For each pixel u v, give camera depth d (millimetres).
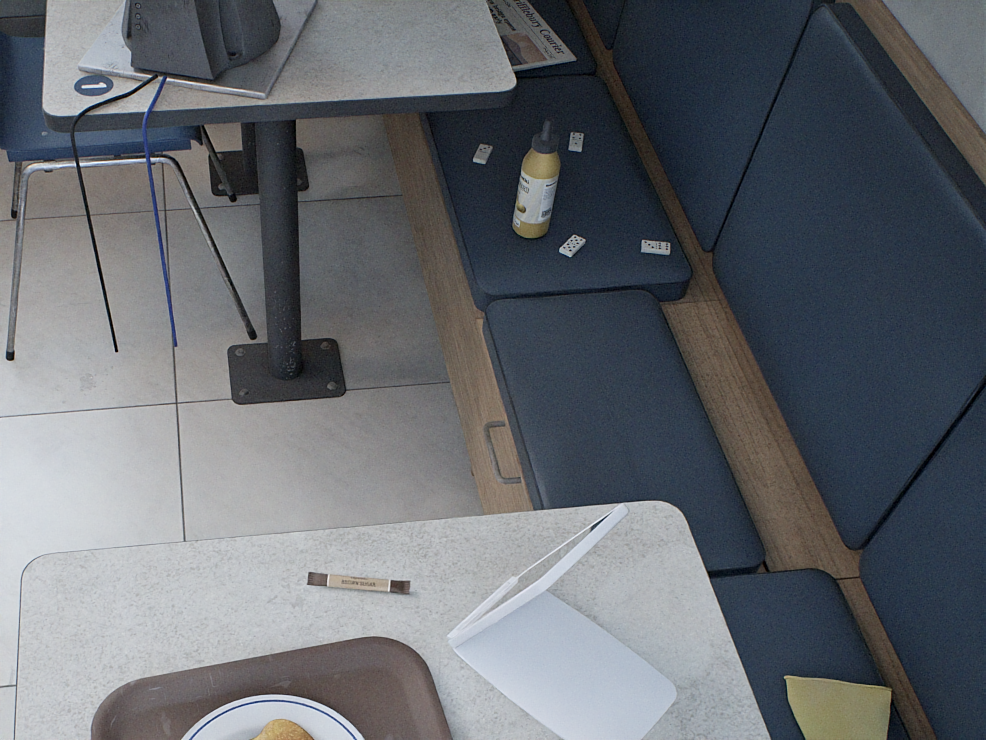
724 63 1727
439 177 2052
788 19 1546
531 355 1730
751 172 1669
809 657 1422
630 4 2053
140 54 1603
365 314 2454
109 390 2310
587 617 1102
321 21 1728
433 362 2372
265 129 1852
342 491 2164
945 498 1284
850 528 1476
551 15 2305
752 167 1667
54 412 2273
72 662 1063
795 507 1629
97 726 1002
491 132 2065
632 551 1149
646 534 1162
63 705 1037
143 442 2229
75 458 2202
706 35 1779
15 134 2048
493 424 1721
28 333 2403
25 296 2471
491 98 1633
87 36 1694
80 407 2281
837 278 1469
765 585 1488
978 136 1249
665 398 1681
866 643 1496
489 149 2020
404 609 1104
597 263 1857
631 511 1180
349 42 1695
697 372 1785
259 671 1043
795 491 1646
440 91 1623
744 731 1032
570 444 1624
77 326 2418
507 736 1025
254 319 2439
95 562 1131
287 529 2109
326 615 1098
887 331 1371
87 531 2099
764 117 1634
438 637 1086
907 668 1377
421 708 1027
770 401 1751
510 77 1647
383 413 2284
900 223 1336
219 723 1004
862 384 1427
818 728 1350
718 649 1083
